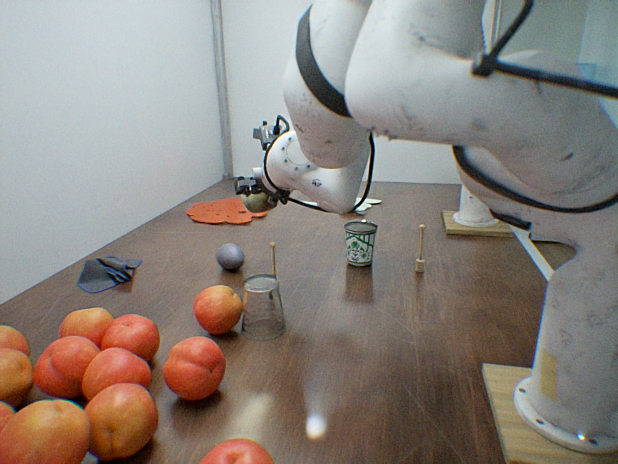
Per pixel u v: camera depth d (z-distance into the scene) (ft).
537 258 3.475
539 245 10.583
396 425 1.820
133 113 4.163
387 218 4.482
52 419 1.401
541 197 1.282
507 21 11.096
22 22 2.915
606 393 1.575
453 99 0.909
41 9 3.061
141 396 1.679
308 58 1.269
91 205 3.660
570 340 1.569
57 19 3.204
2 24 2.773
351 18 1.313
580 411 1.615
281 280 3.143
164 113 4.702
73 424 1.434
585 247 1.475
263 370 2.176
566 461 1.573
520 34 11.138
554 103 0.969
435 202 5.023
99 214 3.764
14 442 1.342
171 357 1.930
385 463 1.642
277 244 3.826
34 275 3.119
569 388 1.613
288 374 2.144
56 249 3.309
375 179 6.070
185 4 5.023
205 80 5.625
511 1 10.940
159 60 4.554
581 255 1.495
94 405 1.612
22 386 1.888
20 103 2.932
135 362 1.880
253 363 2.231
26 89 2.973
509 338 2.409
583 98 1.017
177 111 4.970
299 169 2.070
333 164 1.700
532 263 3.361
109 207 3.889
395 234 4.024
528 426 1.732
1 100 2.793
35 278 3.129
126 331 2.109
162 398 1.995
